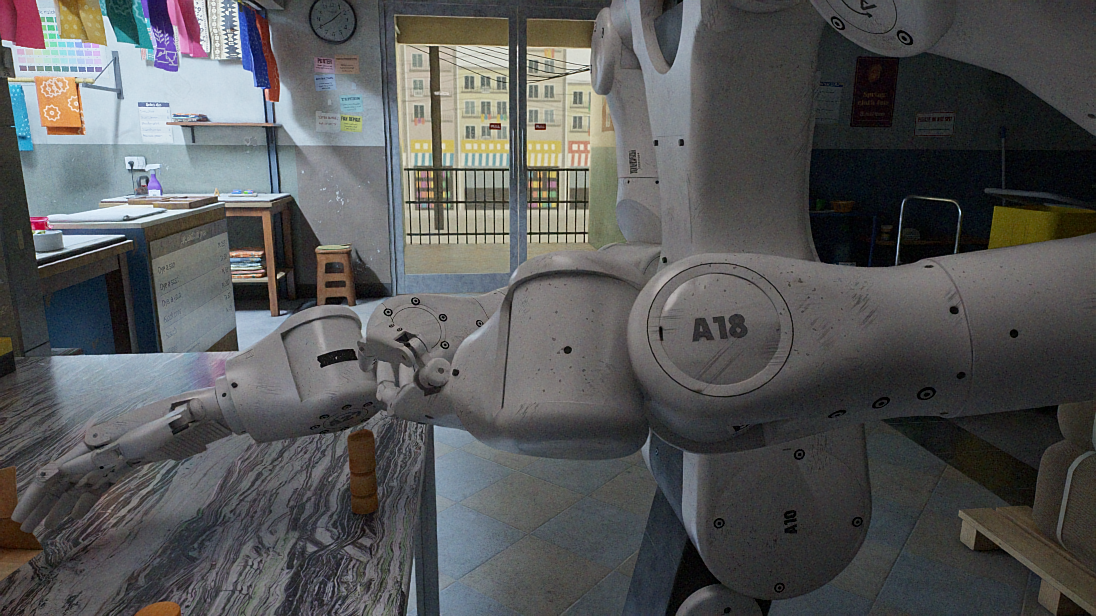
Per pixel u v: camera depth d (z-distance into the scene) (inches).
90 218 107.02
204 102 199.51
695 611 25.12
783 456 22.66
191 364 44.60
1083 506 72.17
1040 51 13.45
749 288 12.82
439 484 97.70
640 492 95.82
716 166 21.92
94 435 22.29
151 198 142.80
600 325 13.62
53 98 177.34
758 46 20.27
